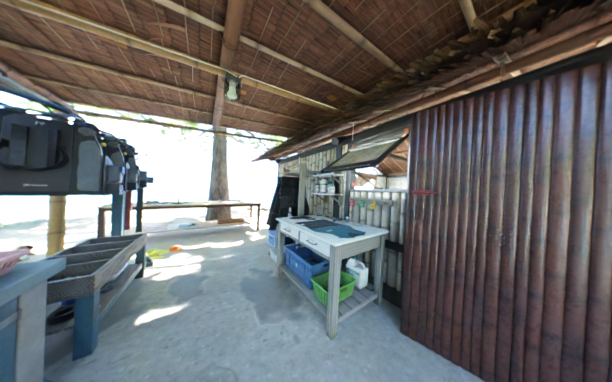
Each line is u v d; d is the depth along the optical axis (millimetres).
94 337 836
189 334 946
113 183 1021
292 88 1343
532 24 578
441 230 868
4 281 430
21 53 931
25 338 489
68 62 999
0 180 739
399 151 4377
